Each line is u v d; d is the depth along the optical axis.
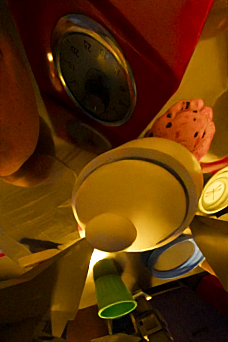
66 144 0.119
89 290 0.297
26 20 0.058
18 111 0.072
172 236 0.064
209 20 0.097
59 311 0.061
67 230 0.178
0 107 0.065
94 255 0.226
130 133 0.117
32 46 0.068
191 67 0.110
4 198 0.132
